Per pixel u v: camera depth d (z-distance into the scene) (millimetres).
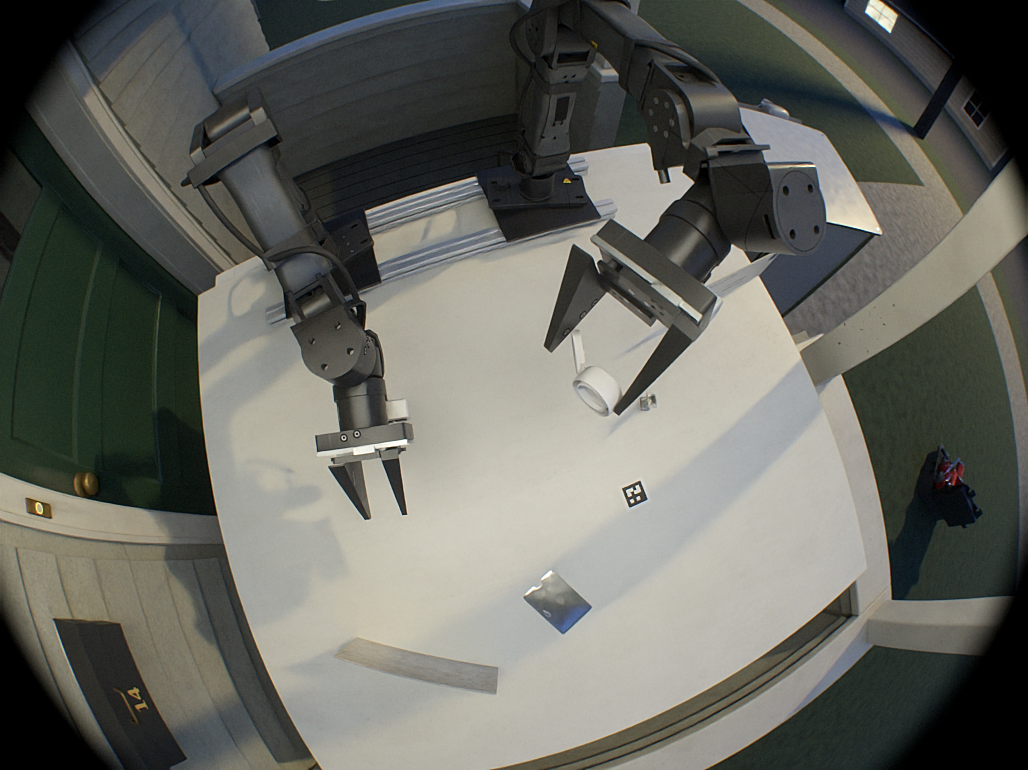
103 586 406
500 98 1945
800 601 542
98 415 683
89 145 509
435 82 1734
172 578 639
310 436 649
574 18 300
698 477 622
